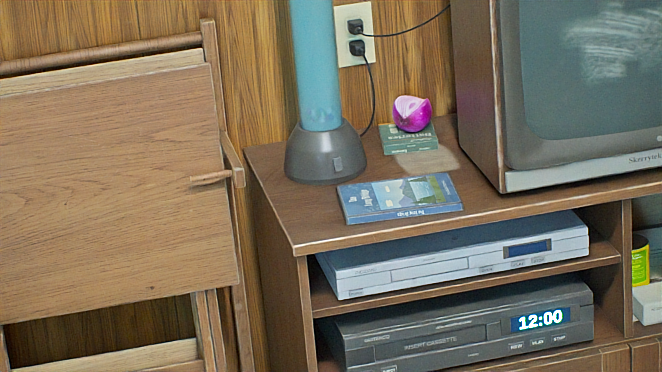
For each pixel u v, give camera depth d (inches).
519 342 114.27
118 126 115.69
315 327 121.60
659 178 111.81
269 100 124.72
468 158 117.76
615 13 106.94
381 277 111.07
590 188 111.26
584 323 115.08
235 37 122.49
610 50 107.73
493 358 114.40
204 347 121.01
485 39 107.62
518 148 108.54
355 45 123.18
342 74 125.28
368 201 110.92
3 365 118.23
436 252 111.62
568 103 108.56
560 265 113.61
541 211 110.00
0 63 117.34
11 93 113.88
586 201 110.48
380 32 124.81
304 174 115.68
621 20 107.18
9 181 114.91
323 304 111.31
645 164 111.38
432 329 112.57
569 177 110.45
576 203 110.37
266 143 125.83
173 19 121.00
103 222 116.85
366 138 122.84
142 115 115.87
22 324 126.45
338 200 112.94
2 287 116.32
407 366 113.11
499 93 107.65
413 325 112.26
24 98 113.96
